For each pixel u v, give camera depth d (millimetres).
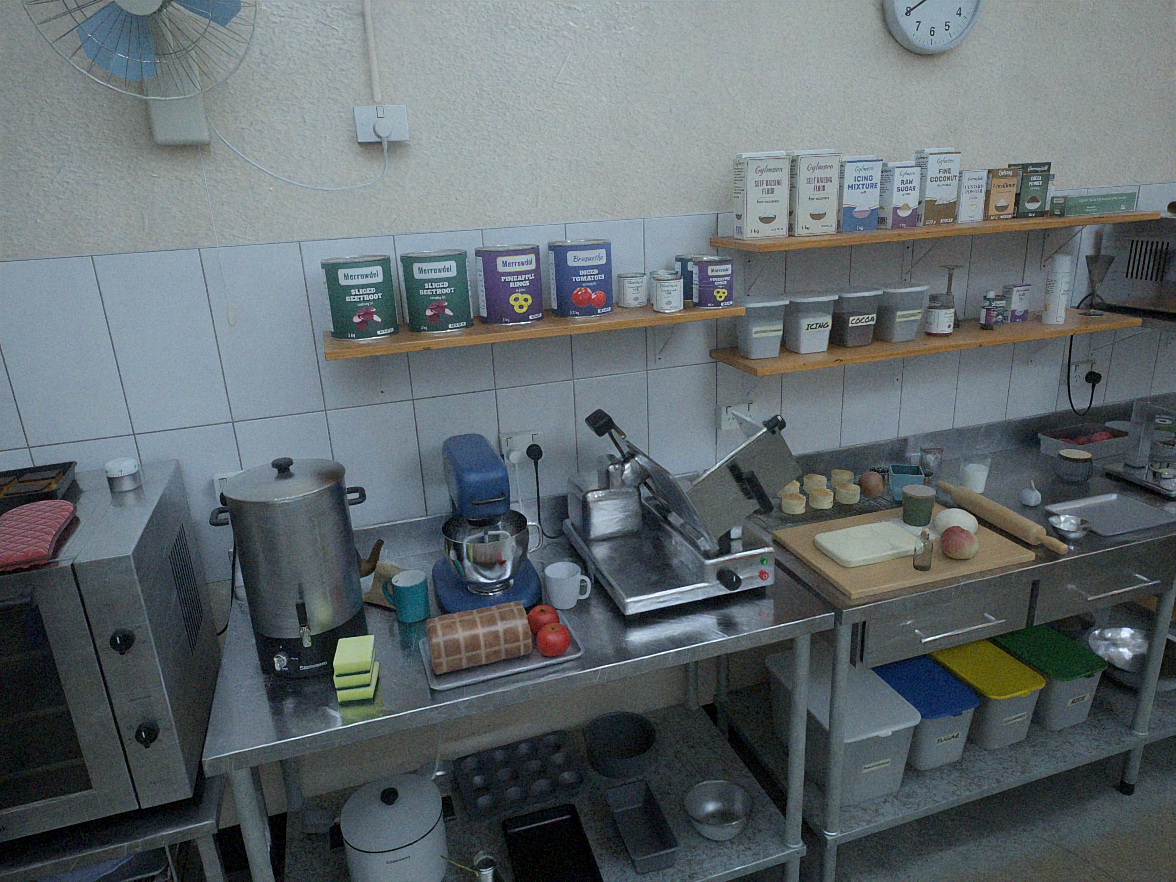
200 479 1943
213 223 1765
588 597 1882
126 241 1756
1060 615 2021
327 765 2284
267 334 1895
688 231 2147
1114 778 2462
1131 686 2463
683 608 1814
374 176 1873
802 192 2021
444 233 1953
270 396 1938
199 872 1842
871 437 2538
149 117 1659
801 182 2013
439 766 2309
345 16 1761
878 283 2279
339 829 1919
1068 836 2262
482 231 1981
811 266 2293
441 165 1912
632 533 2058
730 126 2105
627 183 2064
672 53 2004
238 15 1699
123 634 1408
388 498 2104
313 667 1621
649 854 1915
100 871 1605
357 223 1891
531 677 1591
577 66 1942
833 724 1930
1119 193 2307
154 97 1569
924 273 2419
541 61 1914
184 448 1911
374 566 1971
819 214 2050
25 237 1697
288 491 1520
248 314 1869
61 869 1468
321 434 2002
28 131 1645
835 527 2138
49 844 1499
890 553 1939
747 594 1860
